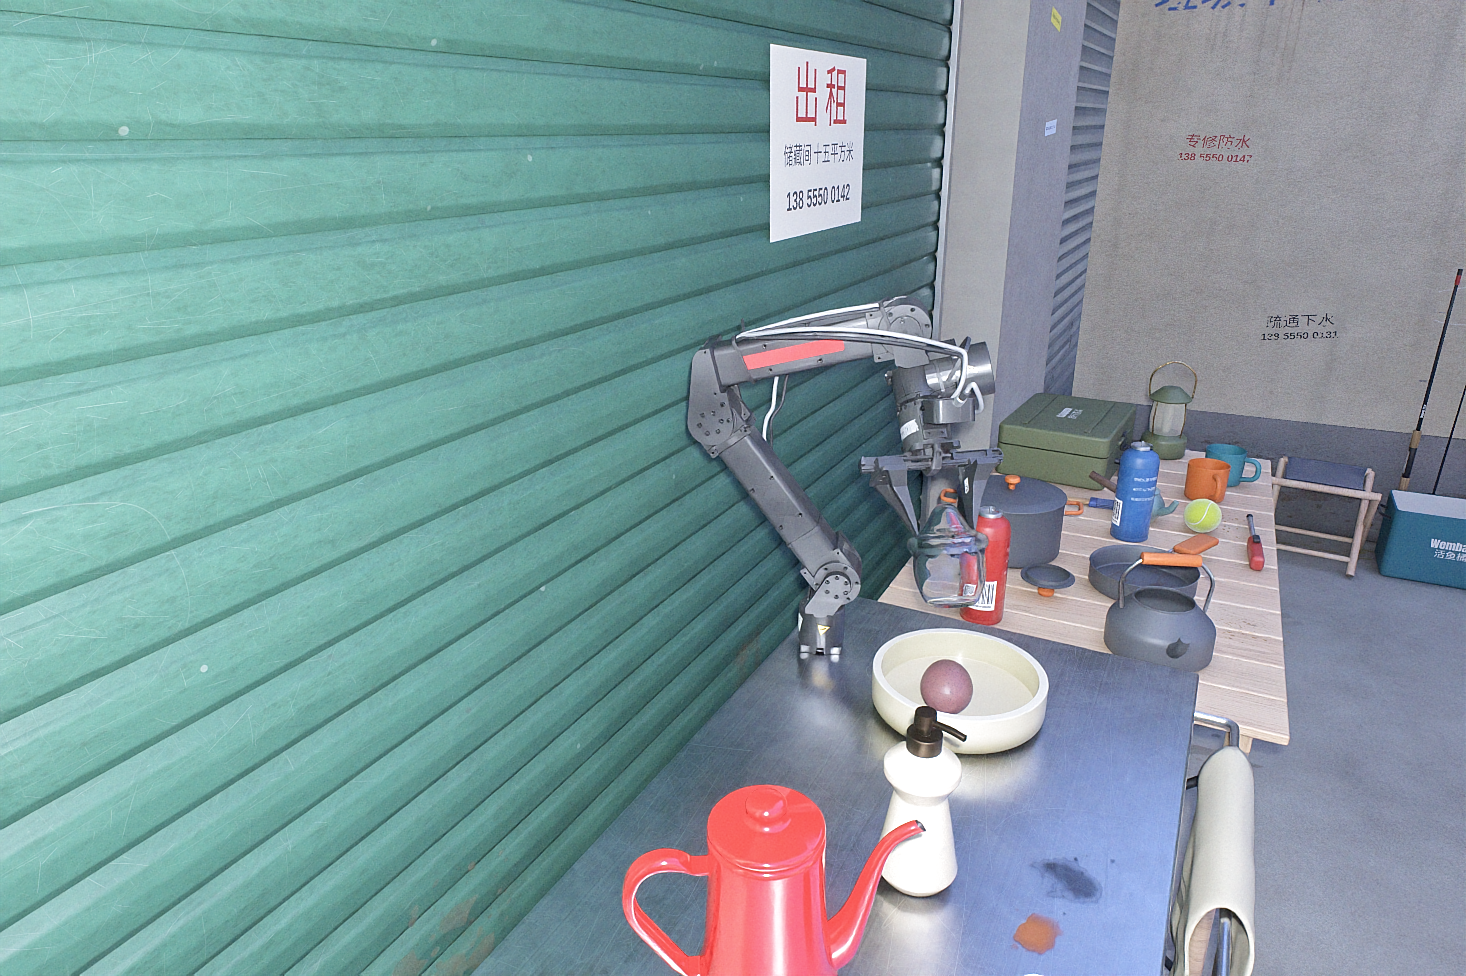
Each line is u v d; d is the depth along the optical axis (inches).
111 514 27.00
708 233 54.28
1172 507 71.17
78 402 25.81
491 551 41.87
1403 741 91.54
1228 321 134.55
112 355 26.53
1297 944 69.17
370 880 38.37
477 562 41.41
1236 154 127.76
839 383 76.44
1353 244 124.79
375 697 37.54
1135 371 142.61
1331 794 84.44
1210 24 124.60
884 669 44.78
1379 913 71.83
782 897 25.59
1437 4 113.54
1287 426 135.11
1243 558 67.09
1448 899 73.10
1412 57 116.11
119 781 28.71
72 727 27.04
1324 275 127.39
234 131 28.67
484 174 37.74
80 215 25.10
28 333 24.45
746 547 65.81
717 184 54.73
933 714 31.34
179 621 29.36
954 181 92.74
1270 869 76.06
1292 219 127.09
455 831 43.17
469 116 36.65
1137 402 143.89
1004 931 31.42
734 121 54.88
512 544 43.46
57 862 27.25
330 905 36.69
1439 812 82.19
